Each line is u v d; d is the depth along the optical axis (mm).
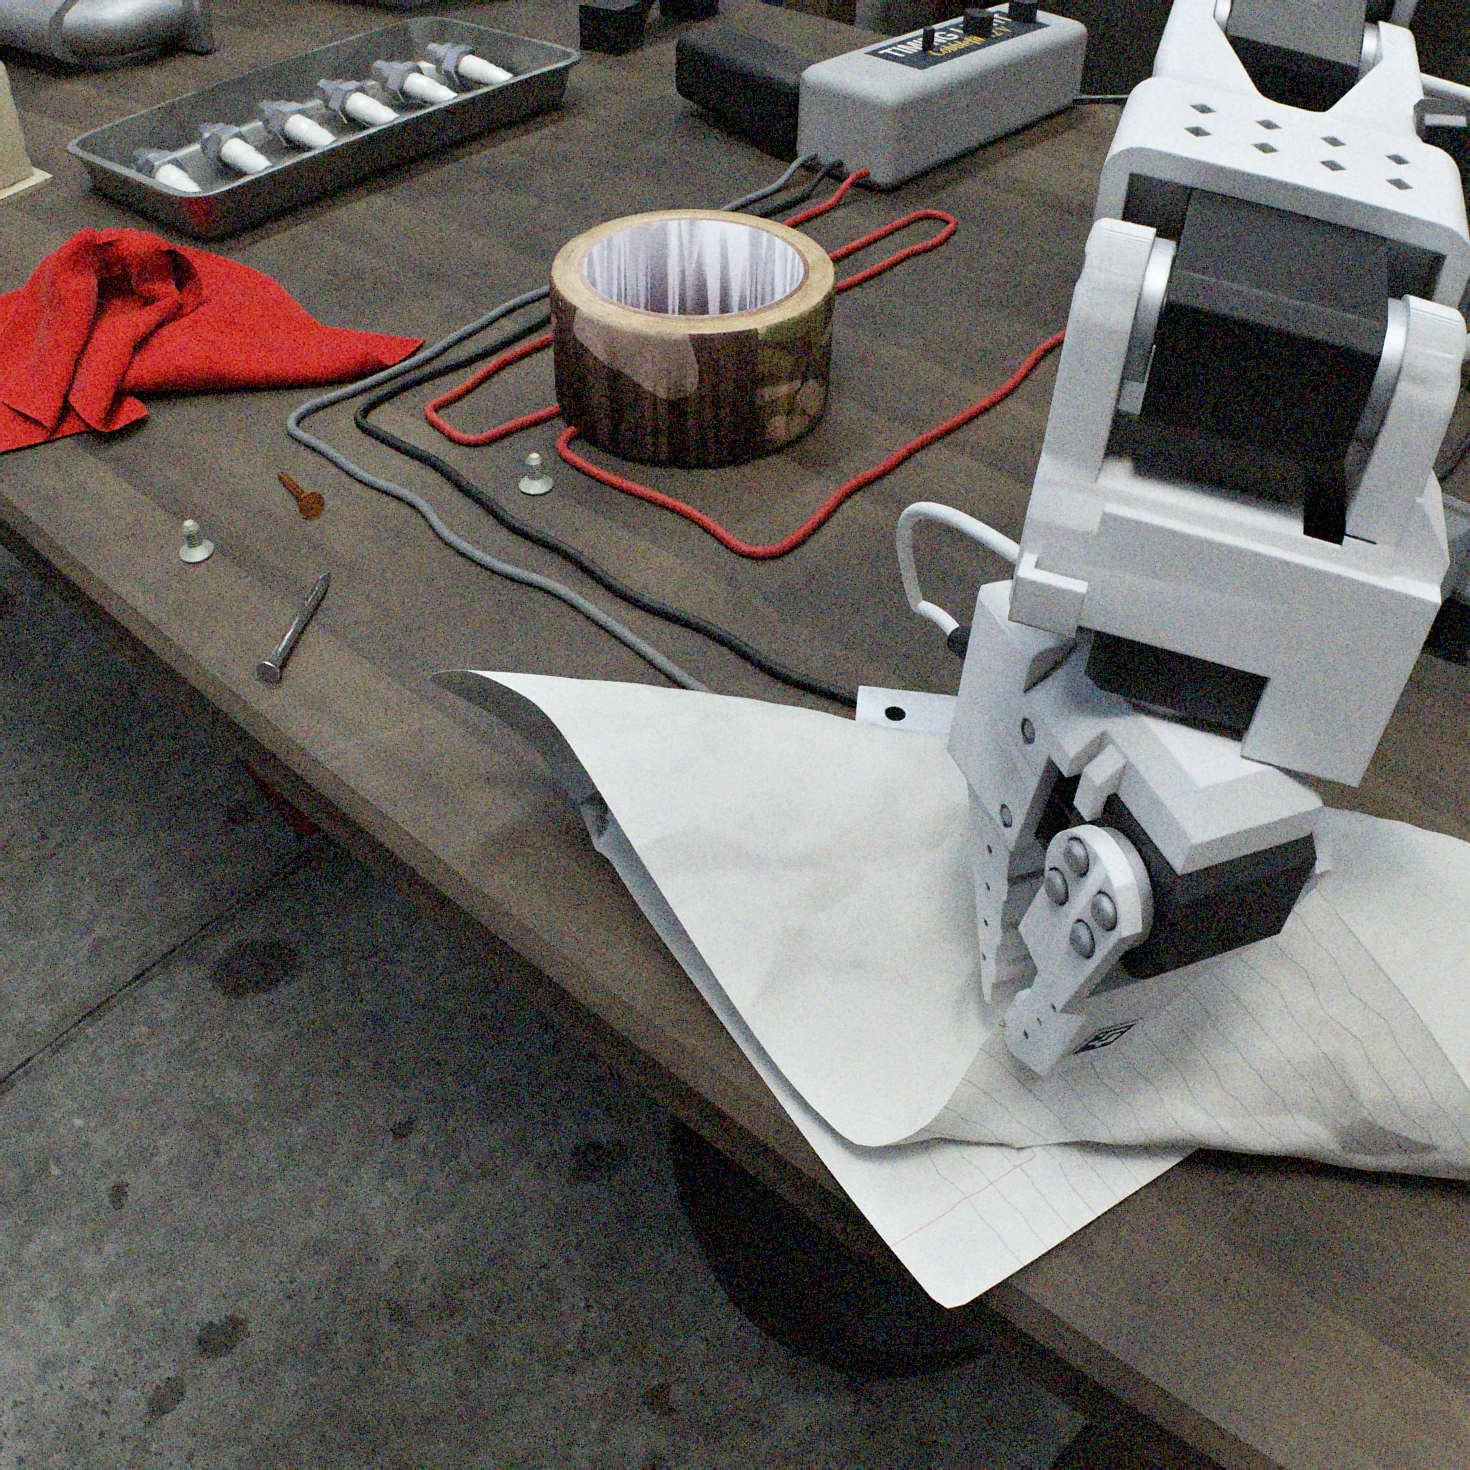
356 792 361
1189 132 180
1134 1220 281
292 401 498
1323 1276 271
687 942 329
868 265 587
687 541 441
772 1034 292
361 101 682
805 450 481
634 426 460
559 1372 1008
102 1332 999
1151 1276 272
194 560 427
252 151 637
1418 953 306
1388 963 306
